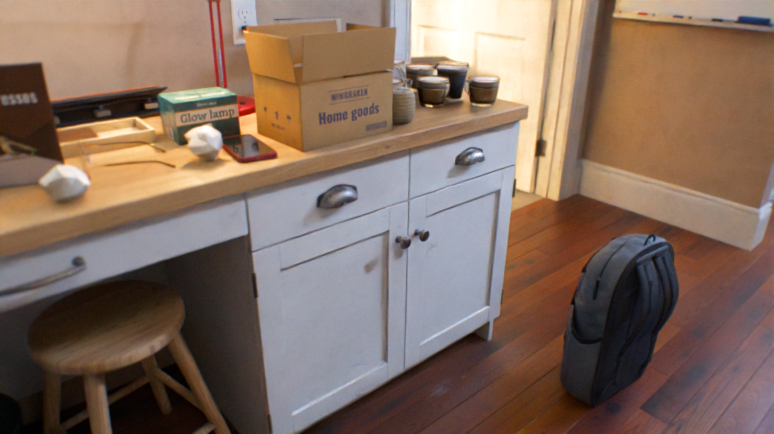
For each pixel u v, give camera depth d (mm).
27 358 1345
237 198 985
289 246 1096
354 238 1207
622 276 1328
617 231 2513
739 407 1500
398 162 1221
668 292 1386
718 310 1935
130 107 1290
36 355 985
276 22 1227
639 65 2522
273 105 1095
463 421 1456
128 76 1317
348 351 1323
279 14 1523
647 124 2566
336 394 1332
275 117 1102
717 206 2406
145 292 1181
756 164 2259
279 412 1224
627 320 1420
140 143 1091
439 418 1466
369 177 1179
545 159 2802
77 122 1213
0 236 736
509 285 2081
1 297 779
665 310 1410
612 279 1332
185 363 1147
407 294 1389
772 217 2674
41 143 879
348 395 1363
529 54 2677
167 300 1153
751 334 1806
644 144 2602
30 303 1310
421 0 3150
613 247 1384
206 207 951
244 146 1060
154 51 1338
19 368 1339
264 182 987
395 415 1474
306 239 1119
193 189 902
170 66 1374
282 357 1178
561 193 2827
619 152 2709
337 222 1160
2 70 820
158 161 943
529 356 1704
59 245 811
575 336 1433
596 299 1369
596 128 2769
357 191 1169
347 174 1136
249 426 1329
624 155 2693
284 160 1017
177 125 1077
